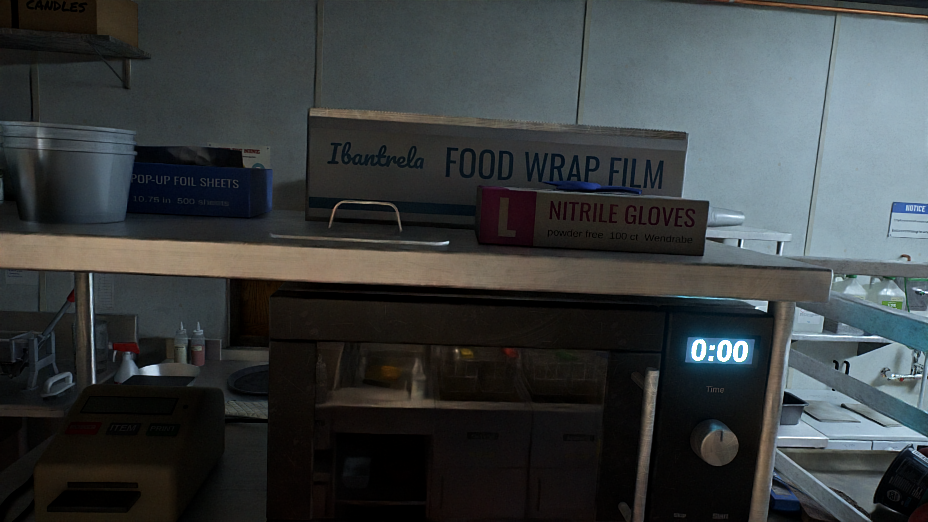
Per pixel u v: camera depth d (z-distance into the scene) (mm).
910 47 2879
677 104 2826
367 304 559
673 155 770
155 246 518
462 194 755
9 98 2588
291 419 568
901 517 861
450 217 758
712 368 596
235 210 737
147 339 2776
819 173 2925
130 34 2503
